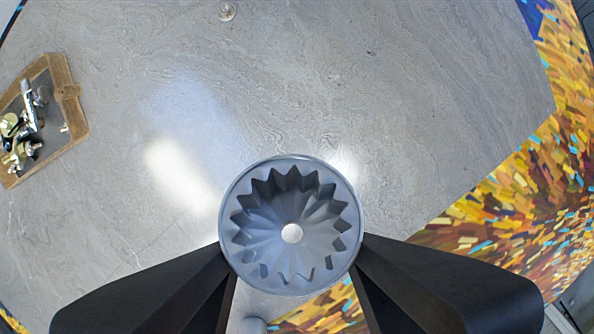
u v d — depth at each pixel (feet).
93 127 0.917
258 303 1.208
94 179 0.987
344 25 0.847
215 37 0.844
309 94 0.921
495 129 0.977
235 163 0.990
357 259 0.299
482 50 0.871
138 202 1.026
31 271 1.156
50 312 1.271
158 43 0.836
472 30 0.846
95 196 1.011
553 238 1.207
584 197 1.131
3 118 0.745
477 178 1.046
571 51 0.851
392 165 1.013
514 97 0.932
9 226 1.052
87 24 0.781
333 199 0.307
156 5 0.789
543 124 0.976
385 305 0.262
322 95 0.924
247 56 0.872
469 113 0.954
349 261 0.279
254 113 0.936
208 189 1.019
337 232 0.359
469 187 1.058
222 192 1.024
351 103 0.935
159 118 0.924
